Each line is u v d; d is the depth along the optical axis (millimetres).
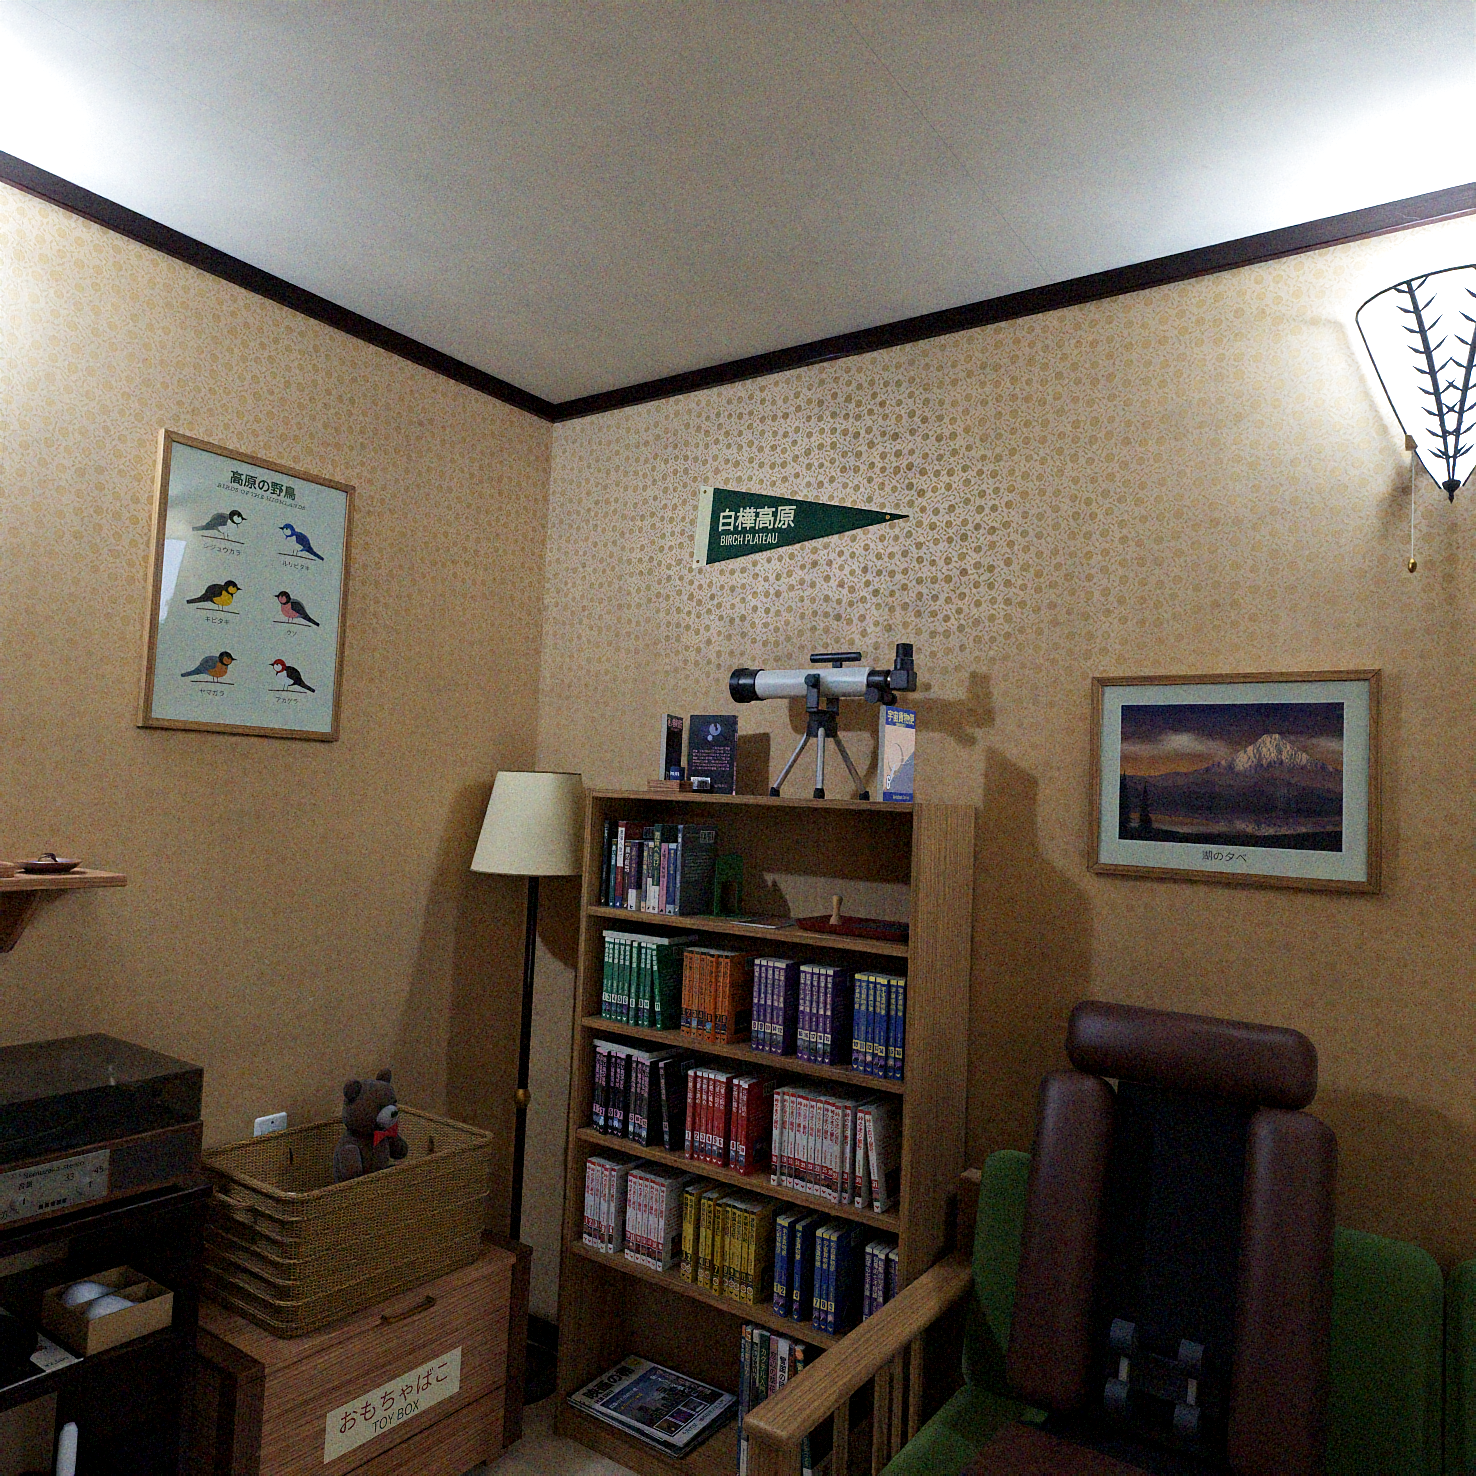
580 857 2502
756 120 1620
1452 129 1569
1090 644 2008
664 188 1812
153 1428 1681
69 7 1444
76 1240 1863
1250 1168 1557
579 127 1656
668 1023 2249
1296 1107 1590
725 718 2368
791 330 2339
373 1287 1955
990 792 2099
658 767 2583
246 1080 2167
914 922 1897
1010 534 2114
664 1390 2300
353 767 2371
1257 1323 1474
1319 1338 1452
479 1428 2135
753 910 2379
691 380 2583
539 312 2306
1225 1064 1619
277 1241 1828
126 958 1975
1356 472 1775
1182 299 1957
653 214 1895
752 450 2491
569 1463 2195
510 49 1488
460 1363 2094
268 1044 2207
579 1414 2258
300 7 1425
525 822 2459
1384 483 1751
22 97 1643
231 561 2122
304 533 2253
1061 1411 1590
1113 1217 1701
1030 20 1389
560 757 2773
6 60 1558
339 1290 1891
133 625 1983
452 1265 2106
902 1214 1870
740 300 2209
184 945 2063
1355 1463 1489
